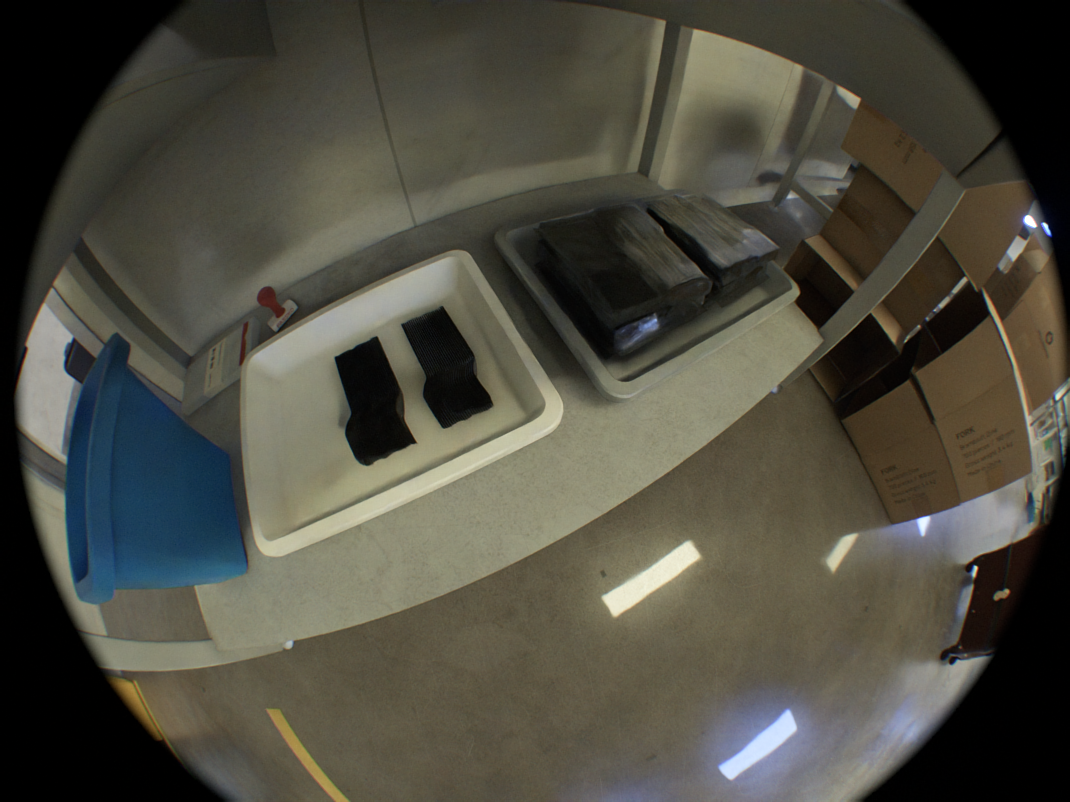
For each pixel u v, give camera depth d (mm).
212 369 341
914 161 173
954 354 216
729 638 352
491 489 301
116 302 165
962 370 203
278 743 169
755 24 91
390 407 308
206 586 203
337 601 235
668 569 418
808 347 393
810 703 238
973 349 171
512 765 247
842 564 382
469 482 304
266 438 290
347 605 234
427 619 377
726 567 413
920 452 319
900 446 370
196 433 232
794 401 555
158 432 161
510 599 400
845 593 350
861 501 439
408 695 307
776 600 373
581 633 375
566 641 369
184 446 201
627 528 452
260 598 218
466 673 338
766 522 443
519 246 431
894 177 233
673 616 381
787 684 280
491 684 330
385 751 234
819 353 421
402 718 281
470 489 300
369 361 347
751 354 382
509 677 338
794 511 448
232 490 269
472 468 265
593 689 327
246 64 84
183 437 203
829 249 476
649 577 414
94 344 169
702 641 355
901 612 277
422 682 323
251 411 284
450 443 317
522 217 507
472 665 345
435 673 333
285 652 304
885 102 75
